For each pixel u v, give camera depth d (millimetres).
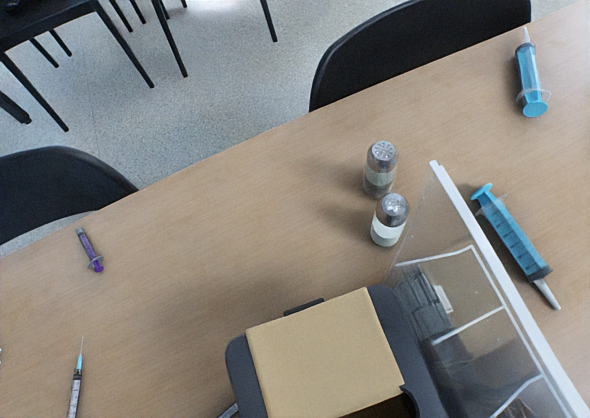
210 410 393
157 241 489
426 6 561
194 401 399
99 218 515
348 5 1729
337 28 1665
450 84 544
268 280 450
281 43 1661
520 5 591
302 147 524
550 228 434
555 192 452
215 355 419
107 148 1522
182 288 457
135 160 1475
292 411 252
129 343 435
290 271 451
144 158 1473
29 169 533
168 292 457
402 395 291
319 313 280
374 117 532
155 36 1802
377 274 437
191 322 438
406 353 261
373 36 558
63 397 415
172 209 507
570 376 364
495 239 437
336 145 519
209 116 1523
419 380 252
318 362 265
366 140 517
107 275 476
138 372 419
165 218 502
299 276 447
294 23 1712
